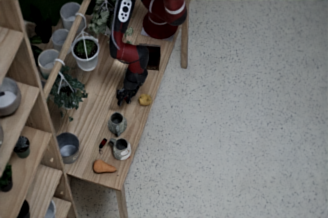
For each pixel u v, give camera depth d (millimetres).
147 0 3892
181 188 4574
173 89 4927
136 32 4243
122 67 4127
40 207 3386
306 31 5147
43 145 3150
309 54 5052
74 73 4112
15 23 2552
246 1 5282
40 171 3475
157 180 4603
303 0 5280
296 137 4740
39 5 5280
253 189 4566
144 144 4728
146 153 4696
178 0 3675
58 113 4011
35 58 4241
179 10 3753
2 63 2523
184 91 4919
